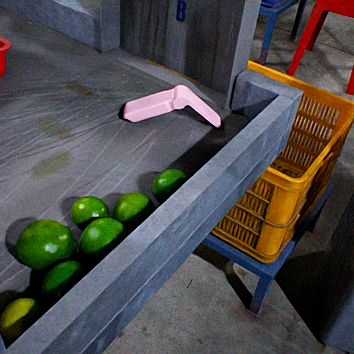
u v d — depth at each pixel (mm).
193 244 639
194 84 888
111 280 462
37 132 739
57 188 649
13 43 948
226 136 773
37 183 653
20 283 531
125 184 667
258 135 665
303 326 1314
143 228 516
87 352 492
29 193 638
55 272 489
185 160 718
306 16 2985
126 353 1212
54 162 689
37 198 632
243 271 1438
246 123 805
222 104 844
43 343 408
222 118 810
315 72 2436
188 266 1436
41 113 777
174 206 545
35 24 1020
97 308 461
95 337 494
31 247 510
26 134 733
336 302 1185
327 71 2456
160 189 610
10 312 455
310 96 1330
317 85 2337
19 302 465
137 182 672
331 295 1259
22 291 523
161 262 561
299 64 2488
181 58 891
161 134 762
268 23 2288
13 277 536
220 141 761
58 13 968
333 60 2556
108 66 911
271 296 1380
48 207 621
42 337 412
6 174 662
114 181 669
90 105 807
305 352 1256
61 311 432
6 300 513
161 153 725
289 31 2792
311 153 1430
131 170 690
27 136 729
